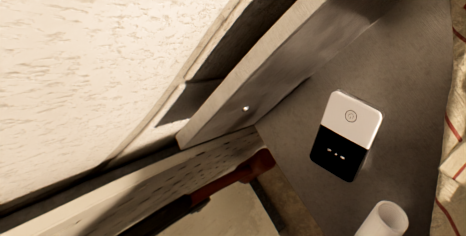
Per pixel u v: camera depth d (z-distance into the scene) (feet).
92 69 0.392
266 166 1.438
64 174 0.653
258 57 0.525
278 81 0.692
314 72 0.867
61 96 0.408
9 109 0.382
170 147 0.961
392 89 0.776
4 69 0.324
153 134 0.768
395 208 0.732
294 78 0.771
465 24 0.684
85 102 0.451
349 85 0.830
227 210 3.666
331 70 0.857
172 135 0.888
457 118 0.674
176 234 3.036
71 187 0.725
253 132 1.233
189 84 0.666
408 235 0.722
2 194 0.578
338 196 0.827
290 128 0.914
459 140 0.670
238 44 0.670
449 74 0.714
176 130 0.872
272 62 0.543
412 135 0.744
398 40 0.777
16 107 0.385
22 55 0.318
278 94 0.816
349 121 0.774
